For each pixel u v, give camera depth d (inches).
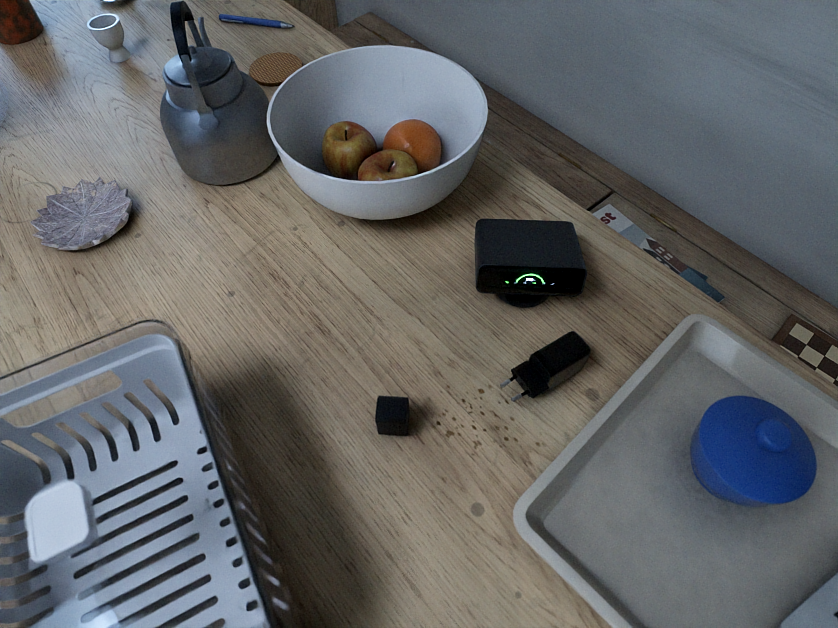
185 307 23.70
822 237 35.43
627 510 18.57
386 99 28.57
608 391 21.19
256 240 25.81
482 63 51.01
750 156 36.16
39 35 36.34
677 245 40.53
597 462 19.51
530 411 20.77
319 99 27.40
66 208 26.62
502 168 28.33
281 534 18.41
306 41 35.34
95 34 32.63
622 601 17.03
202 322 23.26
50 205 26.54
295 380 21.65
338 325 23.07
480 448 19.99
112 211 26.42
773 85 32.61
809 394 19.81
